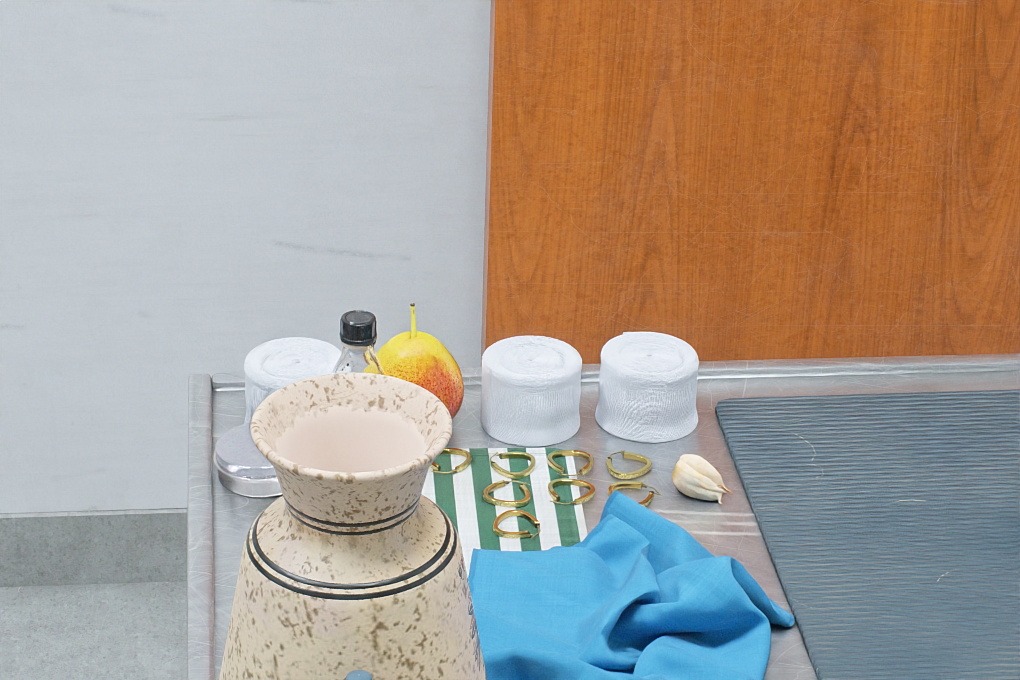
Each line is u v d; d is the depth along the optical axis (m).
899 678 1.483
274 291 2.974
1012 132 2.812
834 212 2.830
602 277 2.831
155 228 2.922
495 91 2.713
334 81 2.864
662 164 2.777
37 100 2.836
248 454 1.654
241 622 1.320
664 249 2.824
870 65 2.754
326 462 1.334
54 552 3.095
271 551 1.301
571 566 1.559
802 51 2.737
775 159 2.791
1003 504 1.660
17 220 2.899
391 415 1.326
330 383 1.329
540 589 1.549
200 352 3.000
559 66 2.710
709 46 2.721
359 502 1.268
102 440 3.039
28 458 3.040
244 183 2.908
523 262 2.810
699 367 1.812
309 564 1.288
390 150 2.909
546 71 2.710
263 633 1.303
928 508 1.653
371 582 1.282
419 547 1.302
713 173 2.789
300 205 2.928
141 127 2.864
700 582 1.487
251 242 2.943
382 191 2.931
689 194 2.797
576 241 2.806
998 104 2.795
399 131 2.900
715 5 2.700
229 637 1.341
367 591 1.280
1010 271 2.892
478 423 1.746
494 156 2.748
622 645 1.506
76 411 3.018
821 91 2.761
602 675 1.416
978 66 2.771
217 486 1.662
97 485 3.066
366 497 1.266
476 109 2.897
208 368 3.011
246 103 2.864
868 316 2.896
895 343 2.916
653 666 1.465
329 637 1.285
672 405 1.721
